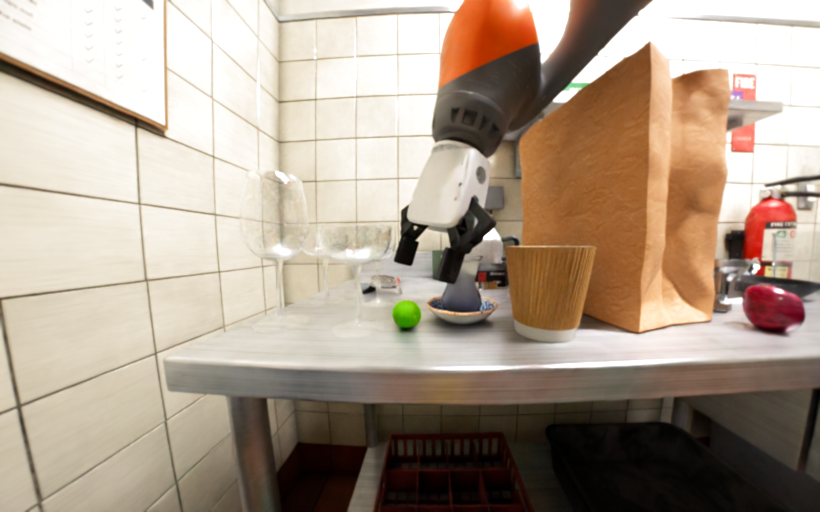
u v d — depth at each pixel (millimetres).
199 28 472
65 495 279
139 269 380
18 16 236
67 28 275
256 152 667
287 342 241
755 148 730
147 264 393
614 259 282
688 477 606
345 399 195
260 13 650
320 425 843
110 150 338
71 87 283
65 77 276
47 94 270
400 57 738
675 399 753
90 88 301
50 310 277
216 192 536
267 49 693
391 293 506
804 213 742
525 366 192
